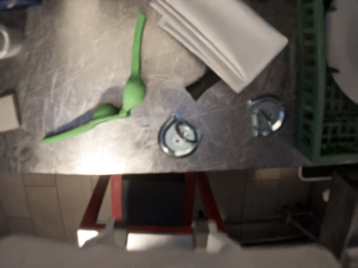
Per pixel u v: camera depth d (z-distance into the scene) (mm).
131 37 608
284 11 608
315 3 516
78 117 645
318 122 576
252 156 694
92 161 674
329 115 624
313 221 1534
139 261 158
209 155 686
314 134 587
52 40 596
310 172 1356
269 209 1739
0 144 649
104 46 609
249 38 530
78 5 580
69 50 605
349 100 655
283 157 699
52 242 165
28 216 1664
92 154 669
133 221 1346
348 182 829
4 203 1634
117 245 205
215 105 657
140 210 1333
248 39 530
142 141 669
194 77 638
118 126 656
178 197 1326
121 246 206
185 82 640
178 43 617
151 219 1348
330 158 599
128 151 673
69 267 146
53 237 1710
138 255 163
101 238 189
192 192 1452
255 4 602
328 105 665
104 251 163
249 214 1739
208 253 169
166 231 802
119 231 202
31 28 584
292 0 602
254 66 534
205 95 650
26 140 651
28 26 582
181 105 653
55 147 660
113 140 664
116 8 589
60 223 1686
